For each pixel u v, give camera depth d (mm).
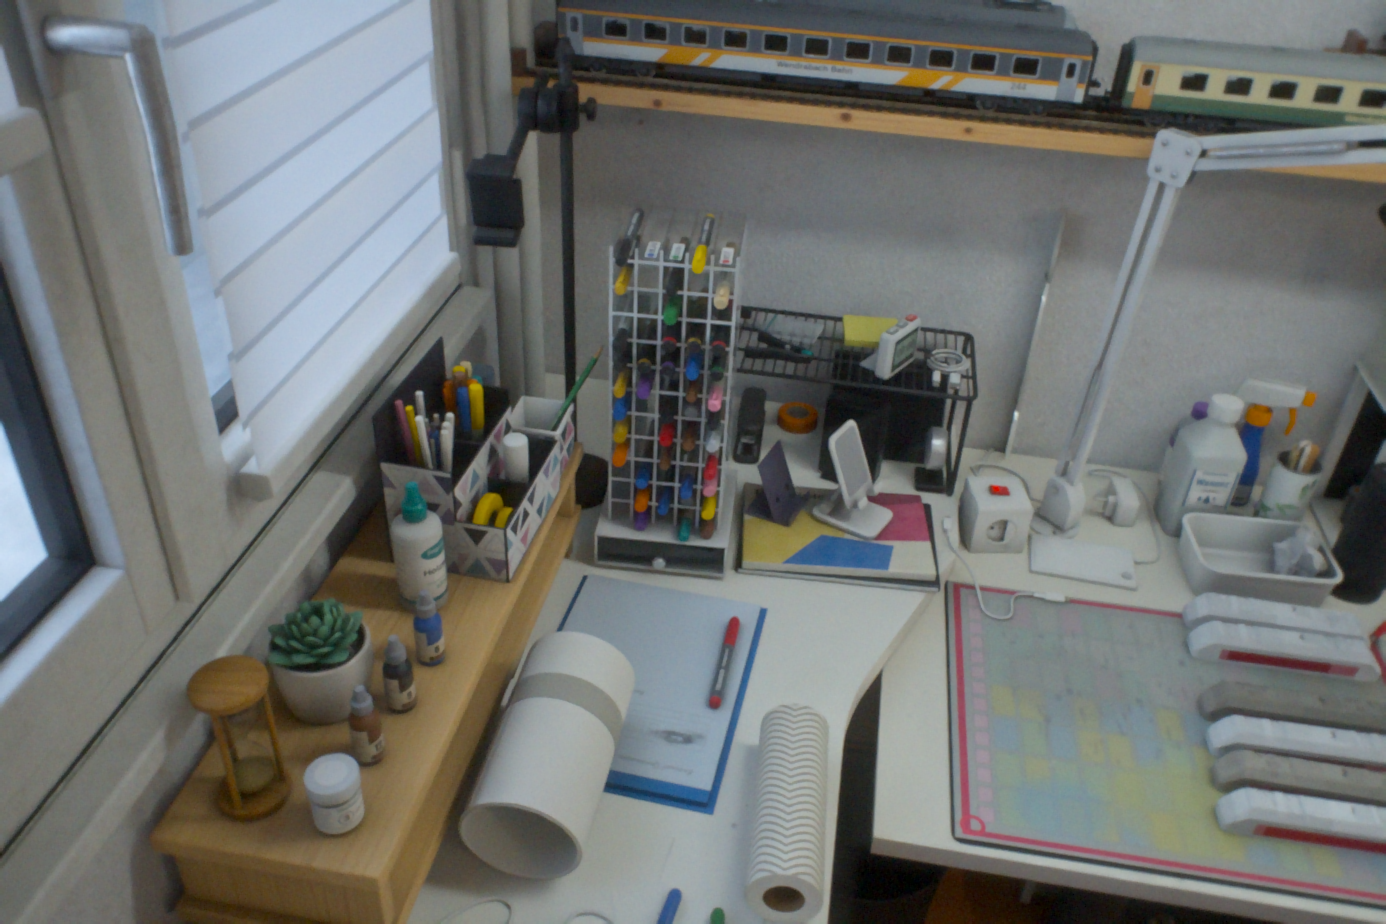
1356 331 1553
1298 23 1360
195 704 822
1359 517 1427
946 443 1530
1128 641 1389
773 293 1666
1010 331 1637
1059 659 1357
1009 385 1684
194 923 995
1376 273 1506
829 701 1238
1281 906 1097
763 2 1329
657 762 1146
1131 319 1380
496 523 1137
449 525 1110
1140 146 1308
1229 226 1504
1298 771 1179
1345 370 1586
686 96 1363
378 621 1082
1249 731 1226
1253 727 1231
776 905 1009
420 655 1030
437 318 1383
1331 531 1595
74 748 802
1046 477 1683
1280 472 1513
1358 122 1260
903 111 1337
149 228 774
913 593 1394
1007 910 1917
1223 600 1404
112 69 716
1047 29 1287
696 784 1125
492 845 1044
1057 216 1535
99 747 815
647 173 1597
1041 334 1631
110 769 800
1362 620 1450
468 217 1444
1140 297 1364
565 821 978
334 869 858
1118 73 1313
